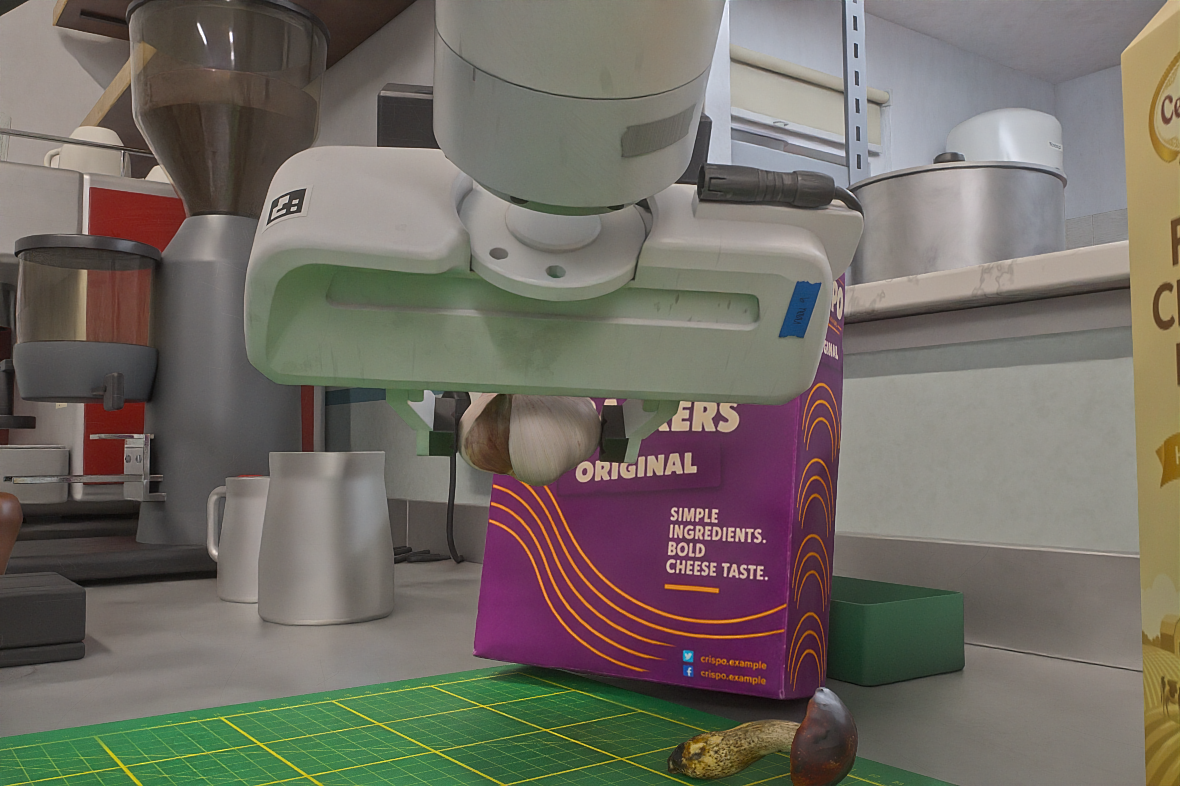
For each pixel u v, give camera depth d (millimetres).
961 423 635
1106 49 4073
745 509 459
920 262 961
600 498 494
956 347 639
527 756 385
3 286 1263
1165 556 233
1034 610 576
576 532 496
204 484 975
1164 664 234
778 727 341
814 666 471
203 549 948
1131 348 552
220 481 978
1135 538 547
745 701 477
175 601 807
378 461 732
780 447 459
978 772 368
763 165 1283
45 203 1155
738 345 361
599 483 496
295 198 321
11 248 1133
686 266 334
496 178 287
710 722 431
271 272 318
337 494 703
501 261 324
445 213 323
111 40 2209
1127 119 249
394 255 312
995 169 947
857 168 1385
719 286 341
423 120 379
